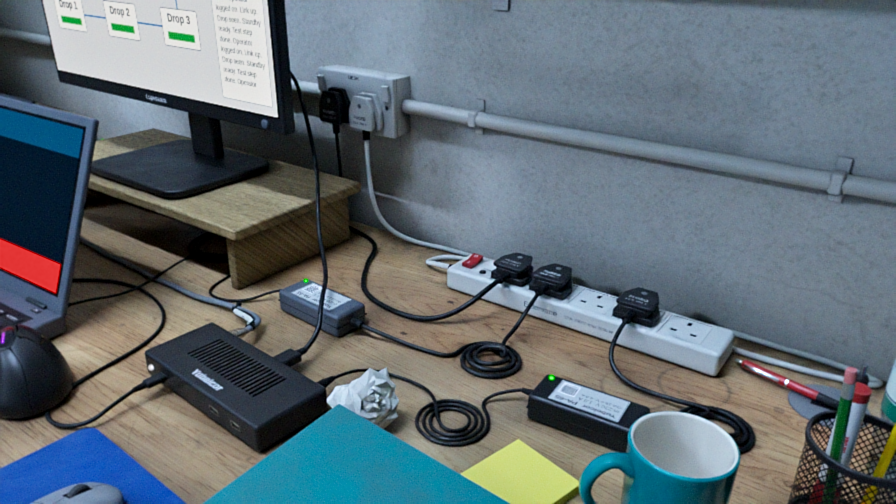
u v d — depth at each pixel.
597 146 0.868
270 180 1.079
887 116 0.702
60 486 0.618
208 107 0.986
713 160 0.792
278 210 0.966
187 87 0.997
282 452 0.557
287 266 1.020
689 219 0.854
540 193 0.963
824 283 0.789
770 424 0.711
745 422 0.705
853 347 0.795
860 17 0.688
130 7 1.010
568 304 0.862
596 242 0.938
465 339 0.850
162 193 0.995
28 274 0.874
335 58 1.096
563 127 0.892
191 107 1.009
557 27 0.869
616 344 0.843
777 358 0.820
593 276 0.959
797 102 0.744
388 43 1.027
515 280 0.901
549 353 0.824
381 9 1.014
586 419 0.673
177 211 0.961
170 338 0.846
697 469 0.578
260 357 0.752
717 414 0.715
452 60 0.973
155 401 0.734
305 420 0.694
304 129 1.190
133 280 0.982
